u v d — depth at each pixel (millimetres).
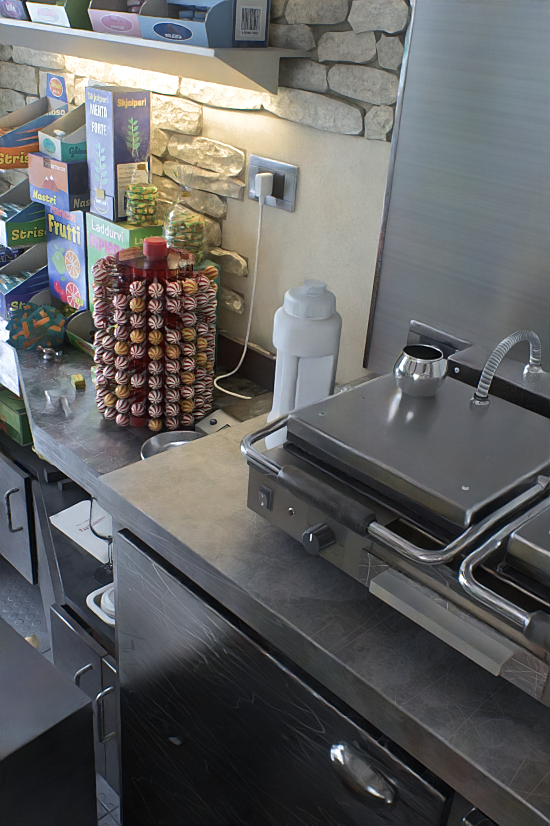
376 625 839
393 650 809
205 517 990
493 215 1164
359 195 1336
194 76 1399
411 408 976
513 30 1069
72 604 1630
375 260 1349
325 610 855
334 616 847
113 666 1488
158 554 1017
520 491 855
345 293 1418
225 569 904
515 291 1172
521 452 898
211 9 1214
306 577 901
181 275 1451
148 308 1367
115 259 1409
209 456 1120
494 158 1139
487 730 727
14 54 1971
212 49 1206
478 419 963
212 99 1516
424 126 1206
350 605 864
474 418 964
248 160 1501
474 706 751
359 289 1392
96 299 1377
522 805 666
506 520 851
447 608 776
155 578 1009
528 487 867
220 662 951
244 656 909
